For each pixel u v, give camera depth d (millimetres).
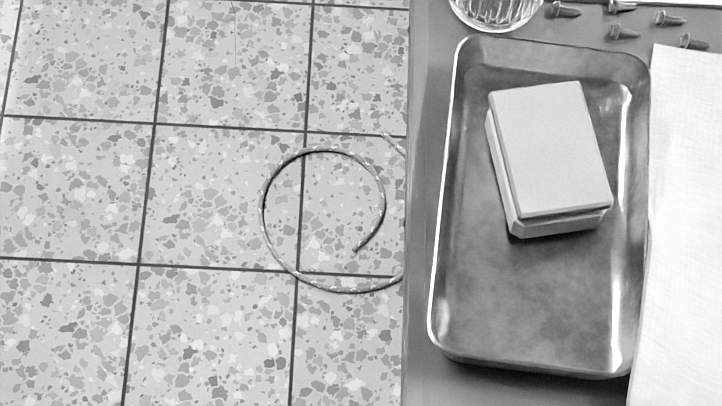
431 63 816
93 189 1793
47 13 1908
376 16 1938
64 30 1897
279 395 1686
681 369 720
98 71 1872
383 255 1777
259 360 1704
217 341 1712
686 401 715
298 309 1737
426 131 795
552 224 746
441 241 739
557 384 732
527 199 733
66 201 1783
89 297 1727
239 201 1798
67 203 1782
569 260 760
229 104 1861
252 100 1866
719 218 776
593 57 794
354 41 1918
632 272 744
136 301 1728
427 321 711
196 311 1727
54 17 1905
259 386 1689
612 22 836
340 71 1895
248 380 1692
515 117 755
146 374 1687
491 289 749
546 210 731
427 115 800
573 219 746
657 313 721
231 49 1900
